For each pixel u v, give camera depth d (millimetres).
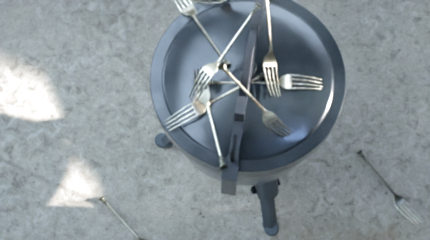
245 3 1501
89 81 1859
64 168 1801
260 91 1441
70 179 1794
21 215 1771
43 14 1906
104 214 1772
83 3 1914
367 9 1909
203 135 1428
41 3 1914
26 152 1811
